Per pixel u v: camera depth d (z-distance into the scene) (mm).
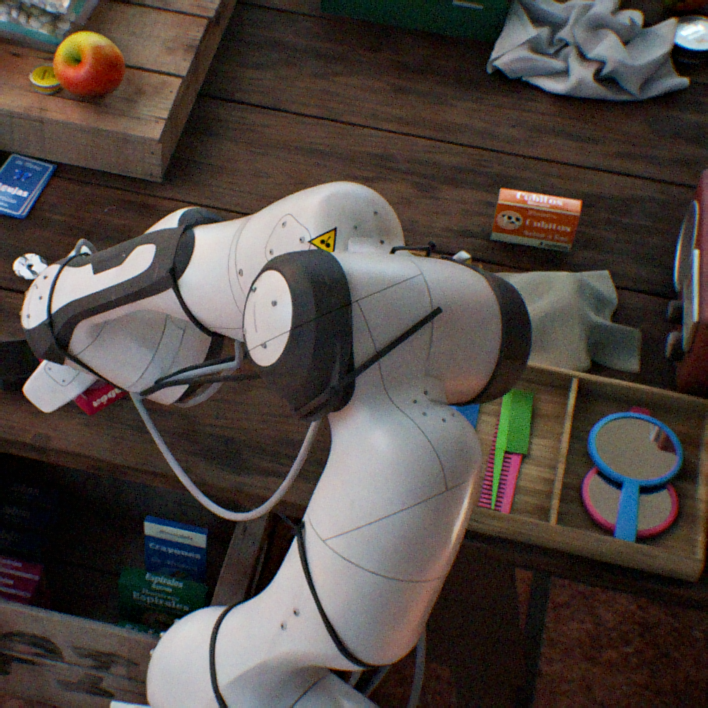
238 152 2111
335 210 1236
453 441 1131
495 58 2246
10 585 2336
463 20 2257
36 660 2278
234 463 1781
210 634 1264
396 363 1149
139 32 2146
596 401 1846
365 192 1255
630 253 2011
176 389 1524
